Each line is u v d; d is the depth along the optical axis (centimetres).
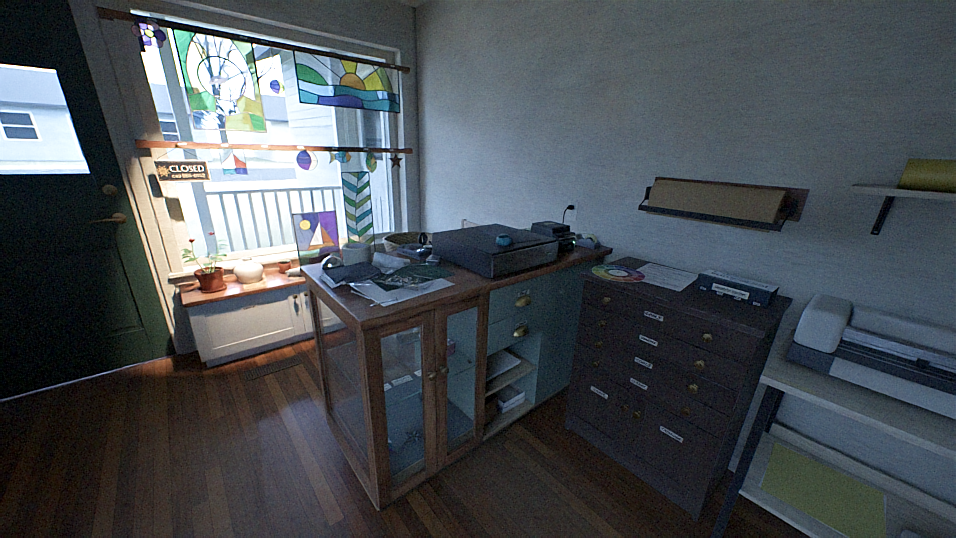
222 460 162.4
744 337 115.3
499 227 176.4
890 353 106.1
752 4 129.6
